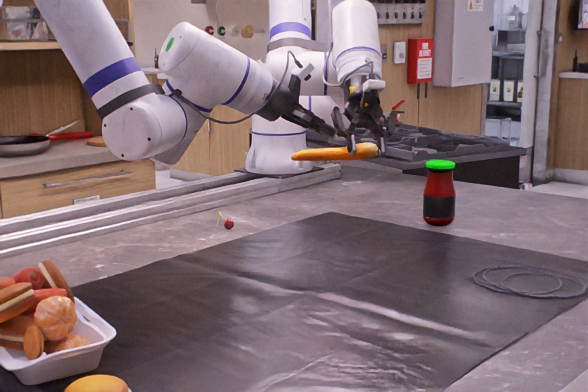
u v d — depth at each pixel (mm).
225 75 1470
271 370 1148
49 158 2803
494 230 1901
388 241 1808
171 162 1542
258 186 2255
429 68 5246
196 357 1195
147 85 1386
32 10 2854
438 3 5300
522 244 1784
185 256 1693
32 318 1157
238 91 1490
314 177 2450
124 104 1344
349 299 1429
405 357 1193
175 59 1431
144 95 1369
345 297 1438
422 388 1094
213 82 1470
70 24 1347
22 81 3161
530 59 6716
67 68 3301
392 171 2905
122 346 1238
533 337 1269
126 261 1672
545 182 6982
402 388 1094
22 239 1722
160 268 1618
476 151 3001
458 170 2941
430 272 1587
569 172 6995
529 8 6640
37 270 1205
